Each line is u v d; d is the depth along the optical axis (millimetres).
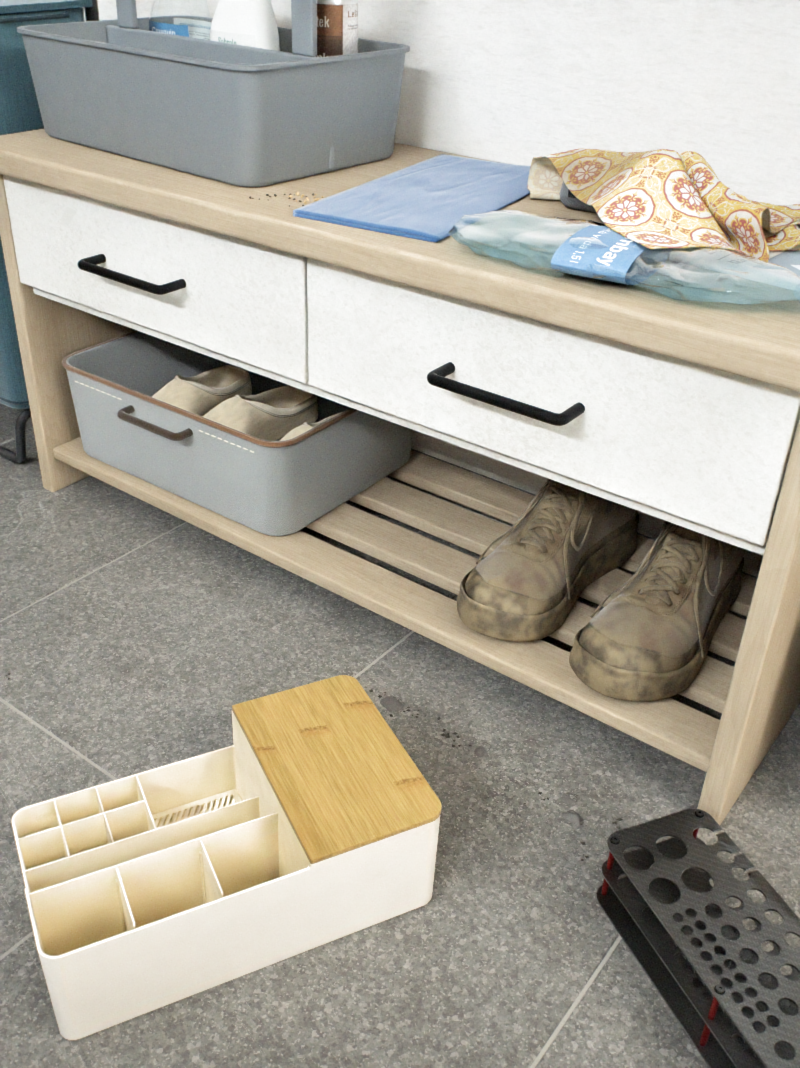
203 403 1403
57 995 717
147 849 846
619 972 809
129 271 1122
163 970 750
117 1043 747
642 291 793
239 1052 744
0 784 957
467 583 1064
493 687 1096
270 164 1023
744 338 714
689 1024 770
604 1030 767
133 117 1083
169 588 1232
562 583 1068
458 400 915
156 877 800
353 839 778
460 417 922
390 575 1153
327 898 792
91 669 1101
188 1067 733
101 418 1307
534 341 842
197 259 1048
